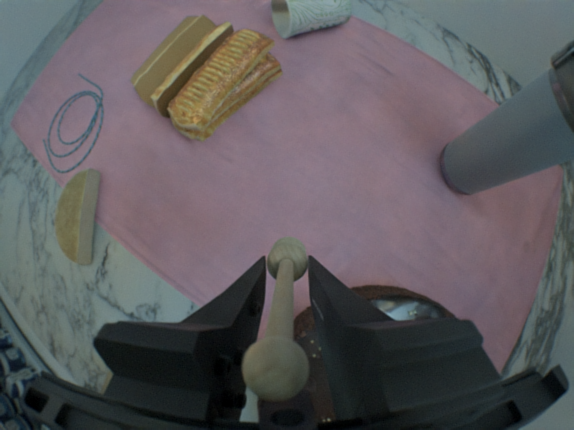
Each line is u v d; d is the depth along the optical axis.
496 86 0.325
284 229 0.301
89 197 0.296
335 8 0.291
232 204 0.307
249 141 0.317
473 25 0.296
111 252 0.304
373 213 0.301
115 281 0.299
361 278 0.291
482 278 0.284
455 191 0.292
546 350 0.260
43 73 0.362
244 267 0.297
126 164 0.319
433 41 0.338
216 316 0.073
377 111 0.318
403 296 0.238
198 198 0.309
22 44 0.337
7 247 0.311
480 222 0.294
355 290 0.271
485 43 0.311
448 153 0.276
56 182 0.322
